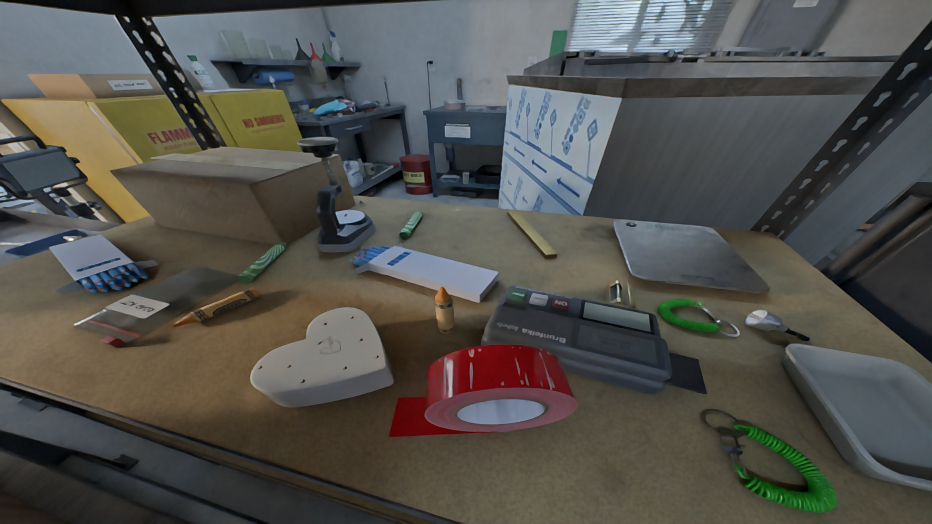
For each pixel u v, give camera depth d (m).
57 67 1.269
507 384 0.193
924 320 0.369
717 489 0.221
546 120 0.886
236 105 1.498
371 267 0.459
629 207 0.743
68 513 0.245
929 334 0.361
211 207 0.515
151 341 0.347
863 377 0.298
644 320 0.332
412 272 0.431
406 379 0.302
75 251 0.489
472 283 0.409
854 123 0.435
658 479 0.227
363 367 0.269
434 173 2.698
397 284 0.438
